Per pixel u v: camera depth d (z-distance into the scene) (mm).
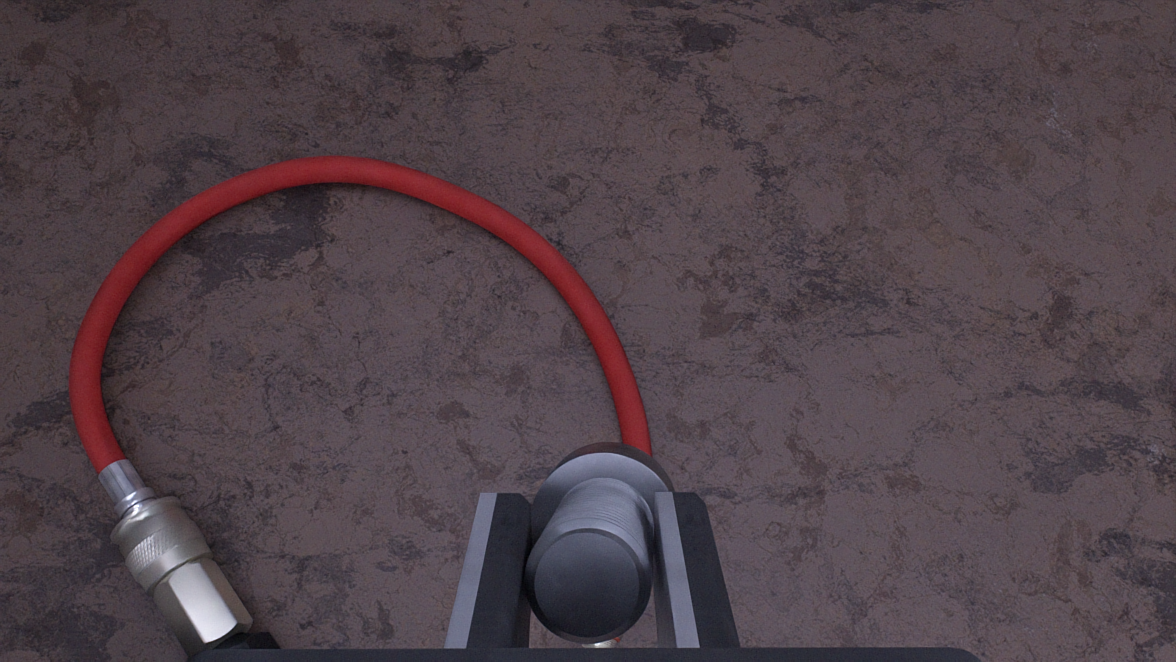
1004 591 442
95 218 484
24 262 475
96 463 420
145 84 510
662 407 464
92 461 422
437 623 428
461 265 484
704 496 451
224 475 445
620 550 154
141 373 459
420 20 530
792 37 536
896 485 456
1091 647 436
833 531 448
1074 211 507
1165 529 455
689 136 513
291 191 493
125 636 421
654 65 526
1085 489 459
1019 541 450
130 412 453
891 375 474
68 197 487
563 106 516
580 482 200
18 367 458
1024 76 534
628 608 154
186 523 412
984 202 507
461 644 136
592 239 491
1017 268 495
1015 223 504
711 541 165
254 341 467
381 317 473
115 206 487
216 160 497
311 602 429
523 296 480
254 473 446
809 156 512
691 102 520
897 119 521
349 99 512
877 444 462
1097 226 505
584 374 468
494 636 138
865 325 482
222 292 474
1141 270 498
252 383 460
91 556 431
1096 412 472
